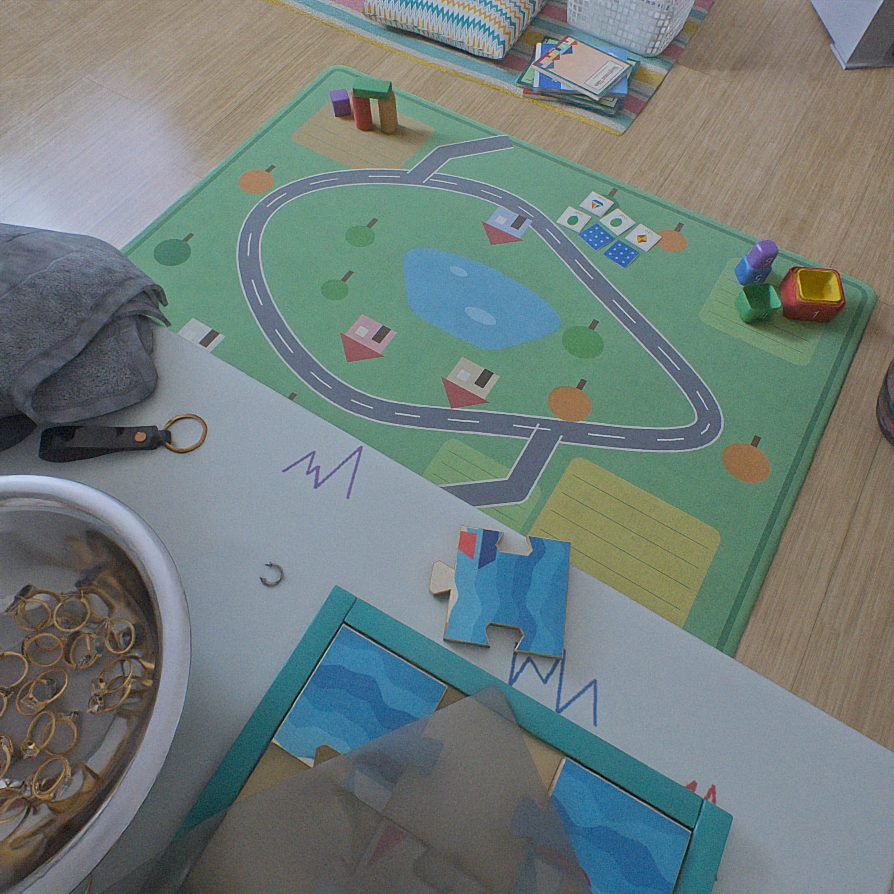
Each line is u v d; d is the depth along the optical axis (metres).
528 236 1.254
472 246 1.242
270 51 1.521
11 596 0.347
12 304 0.382
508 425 1.062
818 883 0.302
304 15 1.584
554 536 0.975
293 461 0.399
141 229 1.261
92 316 0.410
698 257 1.232
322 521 0.381
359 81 1.311
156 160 1.349
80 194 1.303
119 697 0.336
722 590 0.940
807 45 1.543
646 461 1.034
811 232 1.269
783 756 0.326
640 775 0.312
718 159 1.363
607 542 0.972
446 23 1.465
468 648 0.349
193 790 0.317
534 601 0.353
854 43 1.468
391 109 1.336
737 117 1.424
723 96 1.457
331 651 0.336
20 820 0.303
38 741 0.326
